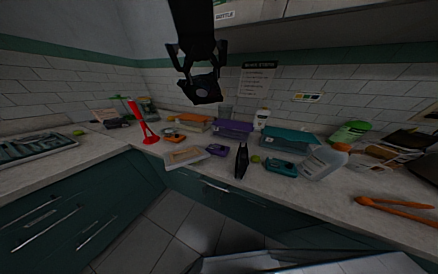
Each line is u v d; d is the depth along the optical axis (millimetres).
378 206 256
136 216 741
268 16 279
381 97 478
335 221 246
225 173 352
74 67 628
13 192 272
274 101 663
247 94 700
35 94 549
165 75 864
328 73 497
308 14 254
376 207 260
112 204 554
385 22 270
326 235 368
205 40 208
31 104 549
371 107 510
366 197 271
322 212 252
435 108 436
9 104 501
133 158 574
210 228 761
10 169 333
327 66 484
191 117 639
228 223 793
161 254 638
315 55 478
